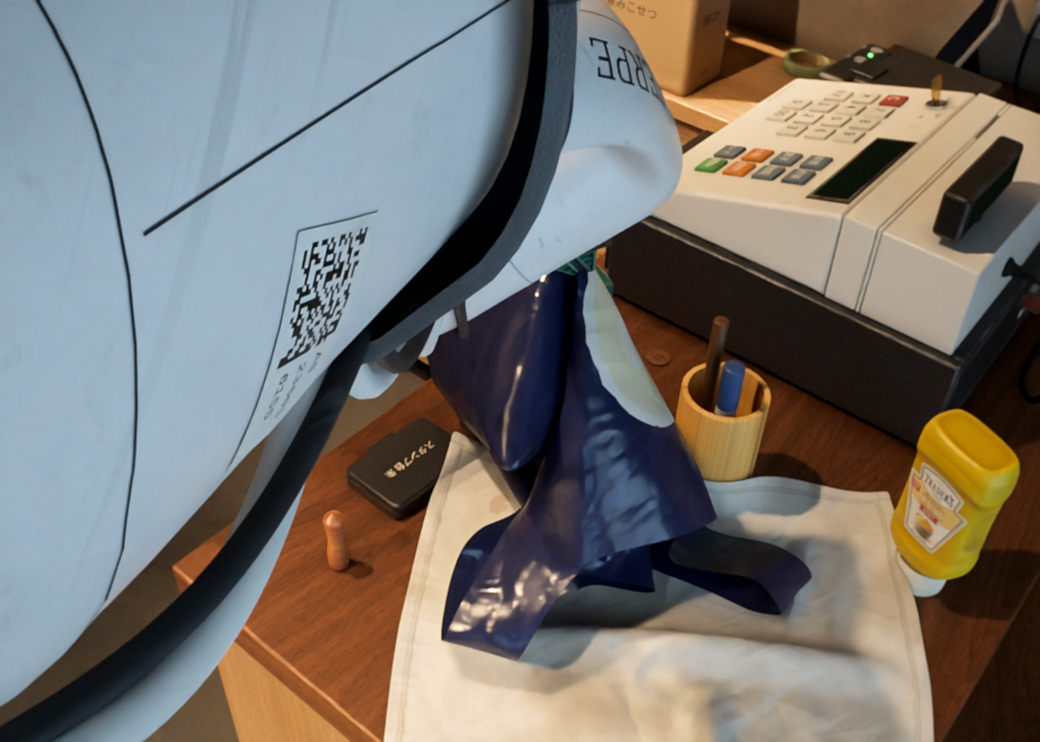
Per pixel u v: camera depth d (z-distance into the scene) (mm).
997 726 990
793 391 984
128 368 97
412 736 715
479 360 728
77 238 87
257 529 145
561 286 696
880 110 1042
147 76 91
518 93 167
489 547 813
